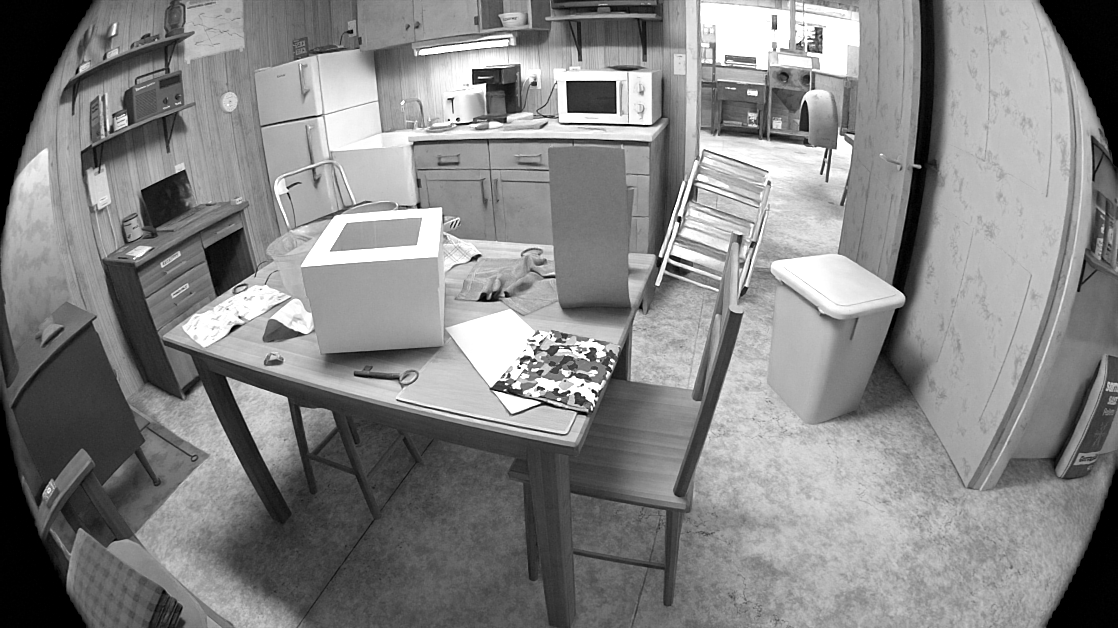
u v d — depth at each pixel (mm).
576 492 1058
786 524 1425
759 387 2049
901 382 1990
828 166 5015
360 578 1301
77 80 1190
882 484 1503
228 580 1214
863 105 2116
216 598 1142
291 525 1455
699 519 1484
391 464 1734
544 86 2757
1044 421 1320
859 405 1888
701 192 4594
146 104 1715
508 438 788
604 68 2610
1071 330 1133
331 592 1245
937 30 1390
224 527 1404
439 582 1309
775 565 1297
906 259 2502
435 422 824
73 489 751
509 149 2381
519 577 1331
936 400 1682
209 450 1740
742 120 7712
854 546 1303
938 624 966
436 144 2477
